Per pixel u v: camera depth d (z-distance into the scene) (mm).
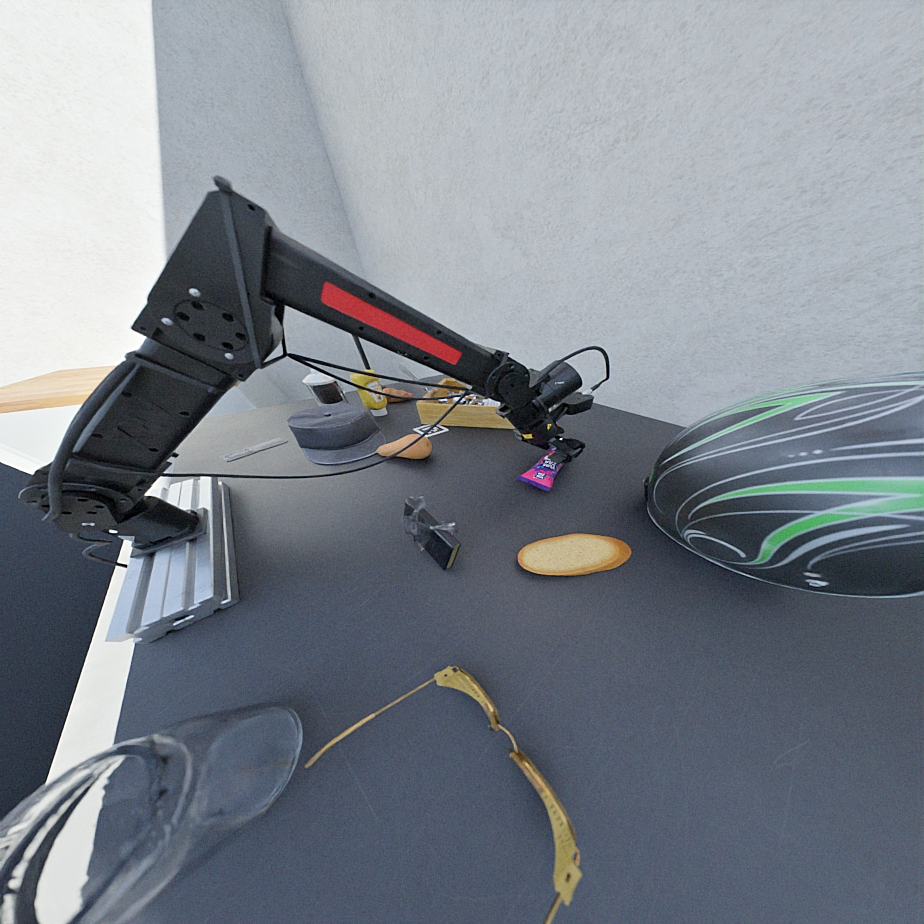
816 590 256
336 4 737
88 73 781
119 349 1168
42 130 798
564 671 222
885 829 154
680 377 655
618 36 436
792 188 402
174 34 810
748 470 212
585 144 538
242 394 965
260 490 441
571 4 451
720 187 449
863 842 151
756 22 352
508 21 517
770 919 133
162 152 924
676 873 144
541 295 795
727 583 285
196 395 200
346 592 286
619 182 534
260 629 256
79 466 210
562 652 234
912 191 343
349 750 186
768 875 143
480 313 1018
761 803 163
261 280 156
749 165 417
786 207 415
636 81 449
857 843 151
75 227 927
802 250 427
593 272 660
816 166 379
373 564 315
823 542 195
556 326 818
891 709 198
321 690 215
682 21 389
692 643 237
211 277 146
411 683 217
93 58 772
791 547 213
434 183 838
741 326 527
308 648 241
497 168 682
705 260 510
